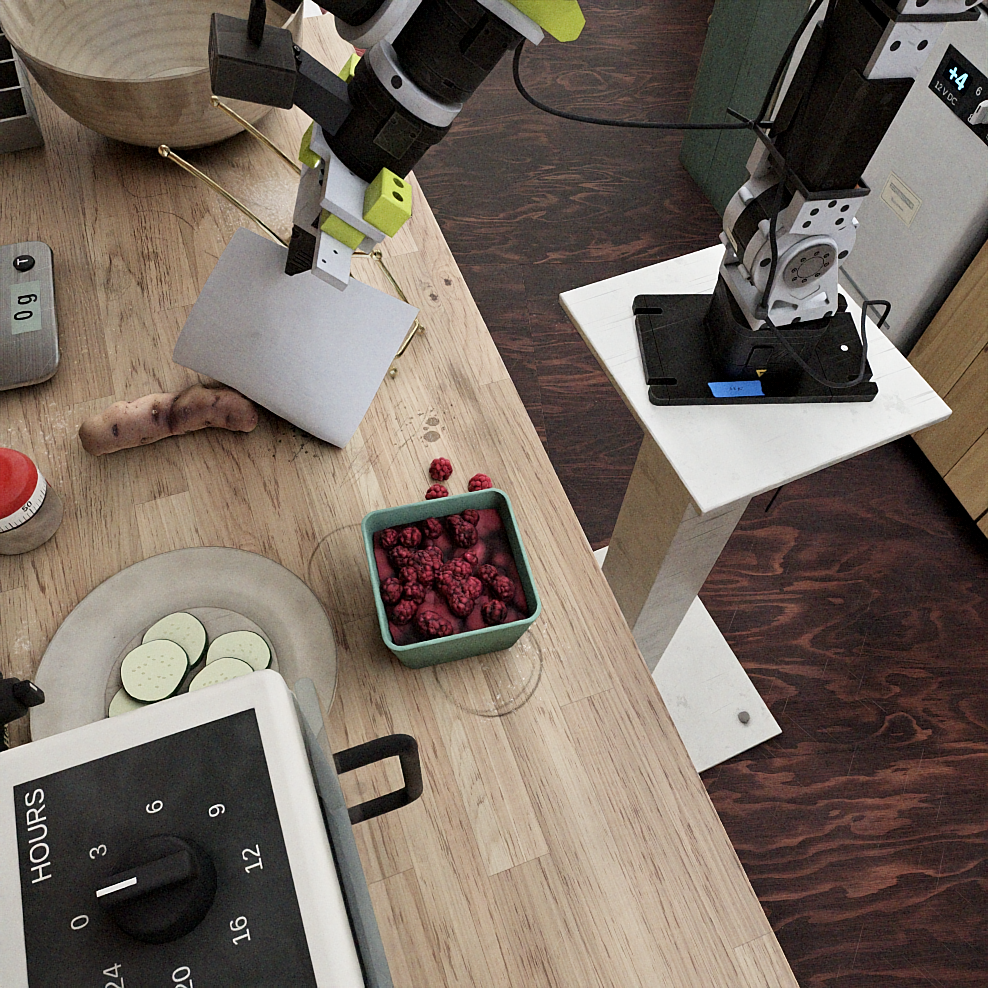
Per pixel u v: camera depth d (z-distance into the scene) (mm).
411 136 478
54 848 308
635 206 2217
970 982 1318
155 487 673
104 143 885
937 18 510
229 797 320
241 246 564
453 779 566
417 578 574
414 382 739
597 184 2256
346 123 488
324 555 648
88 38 892
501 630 554
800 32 572
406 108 473
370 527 594
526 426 720
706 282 853
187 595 614
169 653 583
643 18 2679
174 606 612
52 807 316
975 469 1606
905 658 1593
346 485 681
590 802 562
